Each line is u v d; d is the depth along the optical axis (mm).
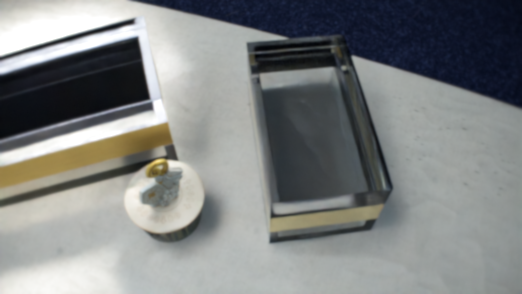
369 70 637
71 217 512
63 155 472
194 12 1922
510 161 555
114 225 508
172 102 603
